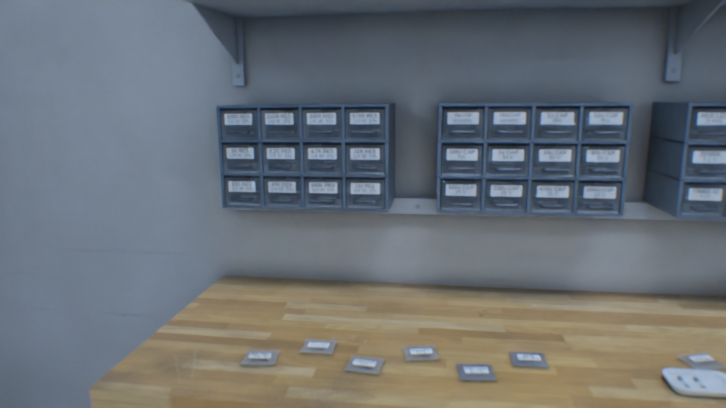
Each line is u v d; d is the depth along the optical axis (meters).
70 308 1.330
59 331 1.351
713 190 0.886
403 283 1.177
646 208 1.042
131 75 1.176
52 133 1.236
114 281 1.293
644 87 1.017
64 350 1.361
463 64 1.061
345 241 1.178
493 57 1.050
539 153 0.919
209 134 1.176
